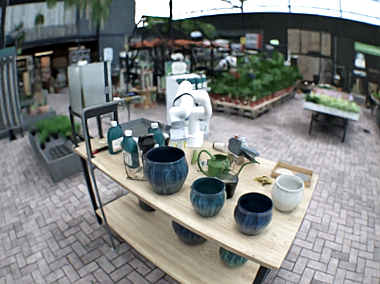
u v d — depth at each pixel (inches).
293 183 38.43
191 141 63.99
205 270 50.47
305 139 159.73
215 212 35.19
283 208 35.15
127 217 70.74
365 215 69.71
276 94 263.05
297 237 67.62
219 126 189.40
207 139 160.95
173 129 48.23
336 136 165.77
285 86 287.98
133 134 71.55
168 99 133.71
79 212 81.18
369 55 279.16
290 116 223.91
